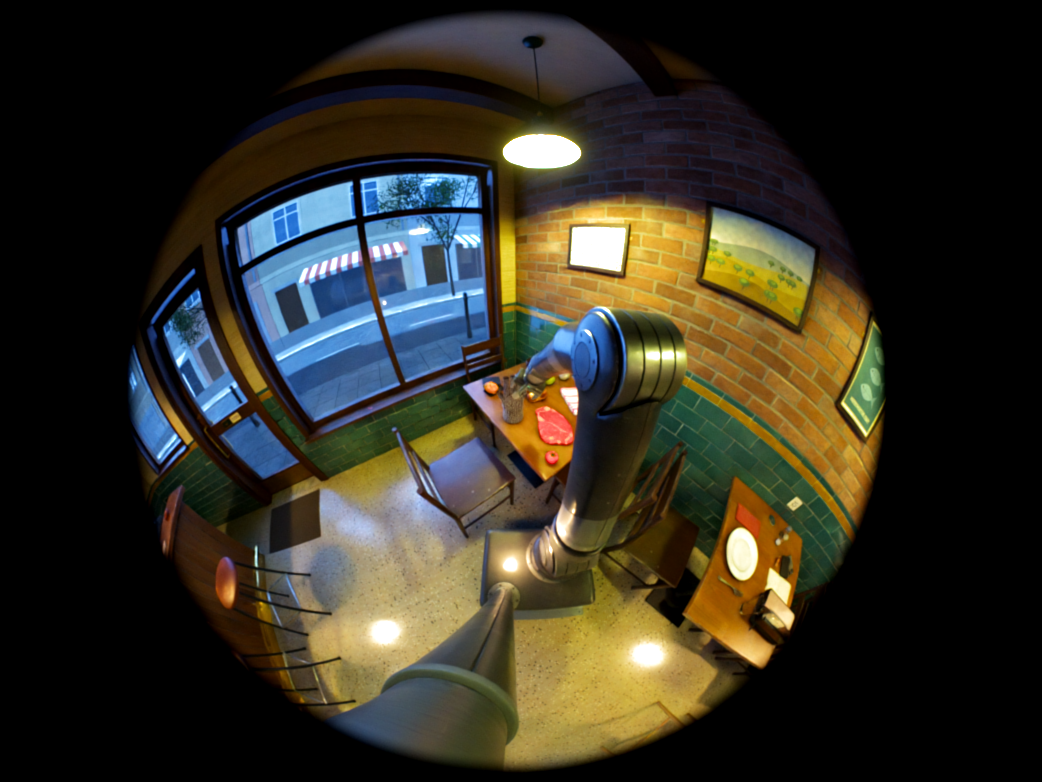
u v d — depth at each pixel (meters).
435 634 0.566
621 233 0.719
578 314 1.210
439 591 0.806
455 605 0.742
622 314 0.138
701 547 0.741
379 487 1.378
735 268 0.359
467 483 1.015
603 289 0.978
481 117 0.537
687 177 0.302
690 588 0.494
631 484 0.190
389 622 0.565
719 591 0.207
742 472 0.521
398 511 1.232
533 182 0.931
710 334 0.580
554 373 0.405
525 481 1.474
